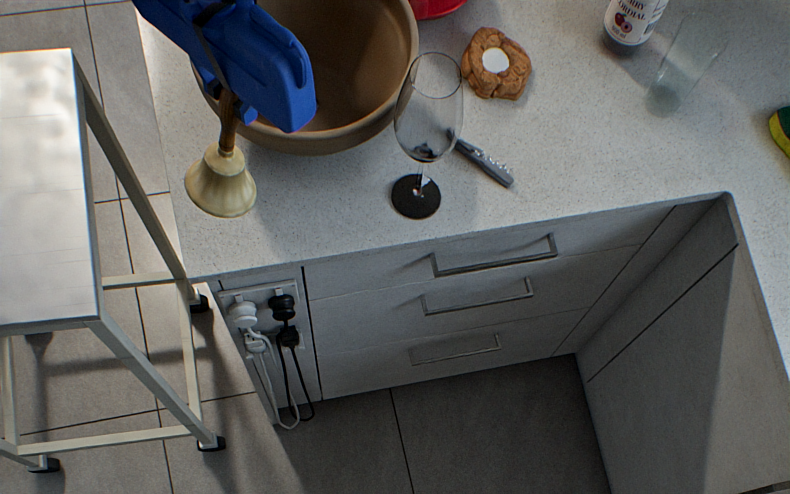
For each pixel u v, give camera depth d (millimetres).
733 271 1075
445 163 978
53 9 1924
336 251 944
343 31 943
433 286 1165
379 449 1811
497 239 1048
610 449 1671
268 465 1780
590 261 1206
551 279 1247
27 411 1749
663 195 1000
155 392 1258
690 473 1327
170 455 1763
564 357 1894
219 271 926
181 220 932
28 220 934
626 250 1193
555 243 1063
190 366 1597
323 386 1569
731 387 1142
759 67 1047
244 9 593
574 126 1005
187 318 1614
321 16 937
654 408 1414
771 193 1016
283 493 1773
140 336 1803
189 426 1509
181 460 1763
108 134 1122
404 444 1819
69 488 1729
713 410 1207
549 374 1883
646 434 1472
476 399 1855
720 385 1172
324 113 964
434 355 1525
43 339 1780
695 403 1259
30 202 938
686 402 1289
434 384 1851
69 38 1913
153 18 640
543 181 987
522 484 1830
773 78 1046
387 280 1104
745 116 1032
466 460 1827
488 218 971
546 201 983
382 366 1521
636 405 1490
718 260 1107
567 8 1034
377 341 1362
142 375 1164
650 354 1384
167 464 1760
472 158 976
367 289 1120
